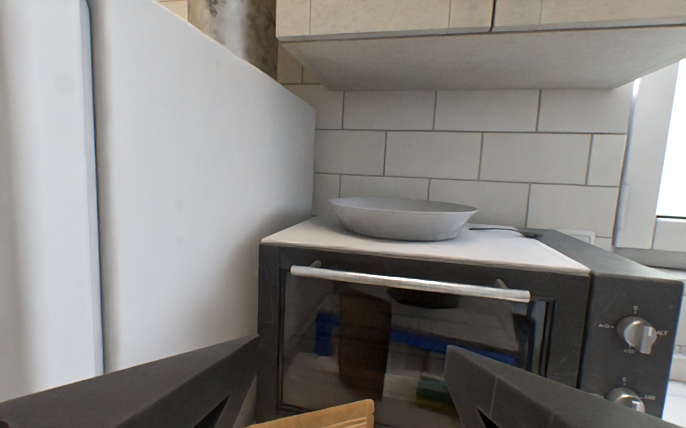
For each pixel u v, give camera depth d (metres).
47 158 0.218
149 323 0.315
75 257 0.241
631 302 0.359
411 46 0.491
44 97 0.214
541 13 0.407
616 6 0.390
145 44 0.288
